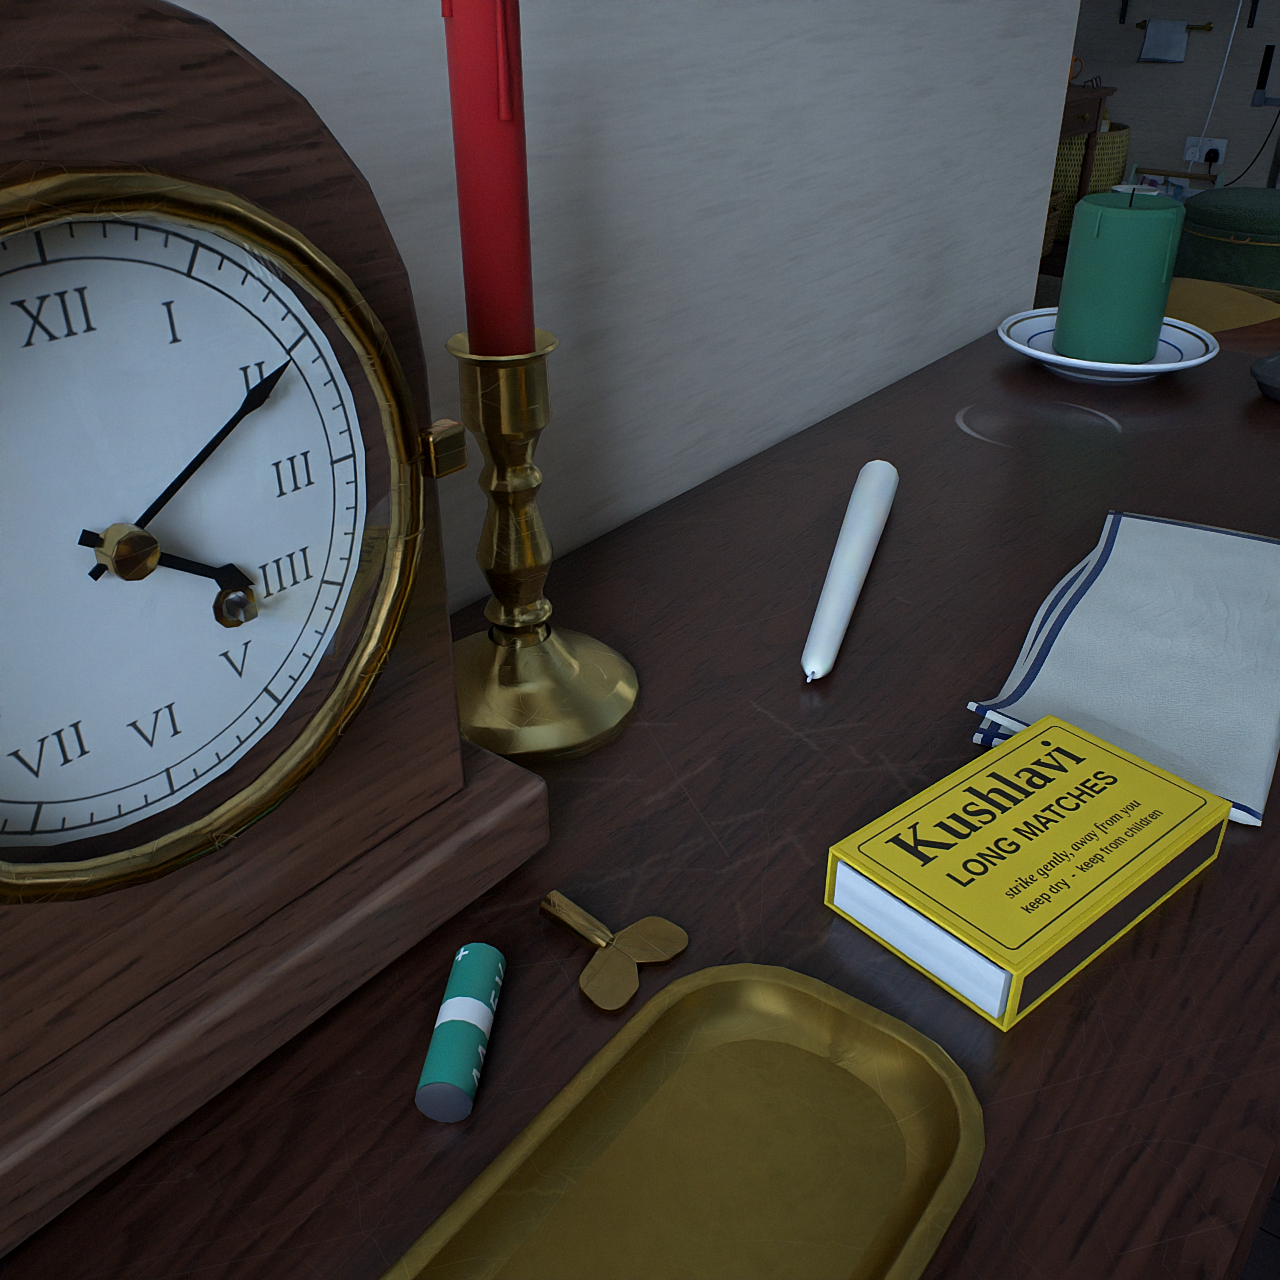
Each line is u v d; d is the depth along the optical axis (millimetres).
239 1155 296
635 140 543
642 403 607
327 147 259
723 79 579
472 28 348
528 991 342
